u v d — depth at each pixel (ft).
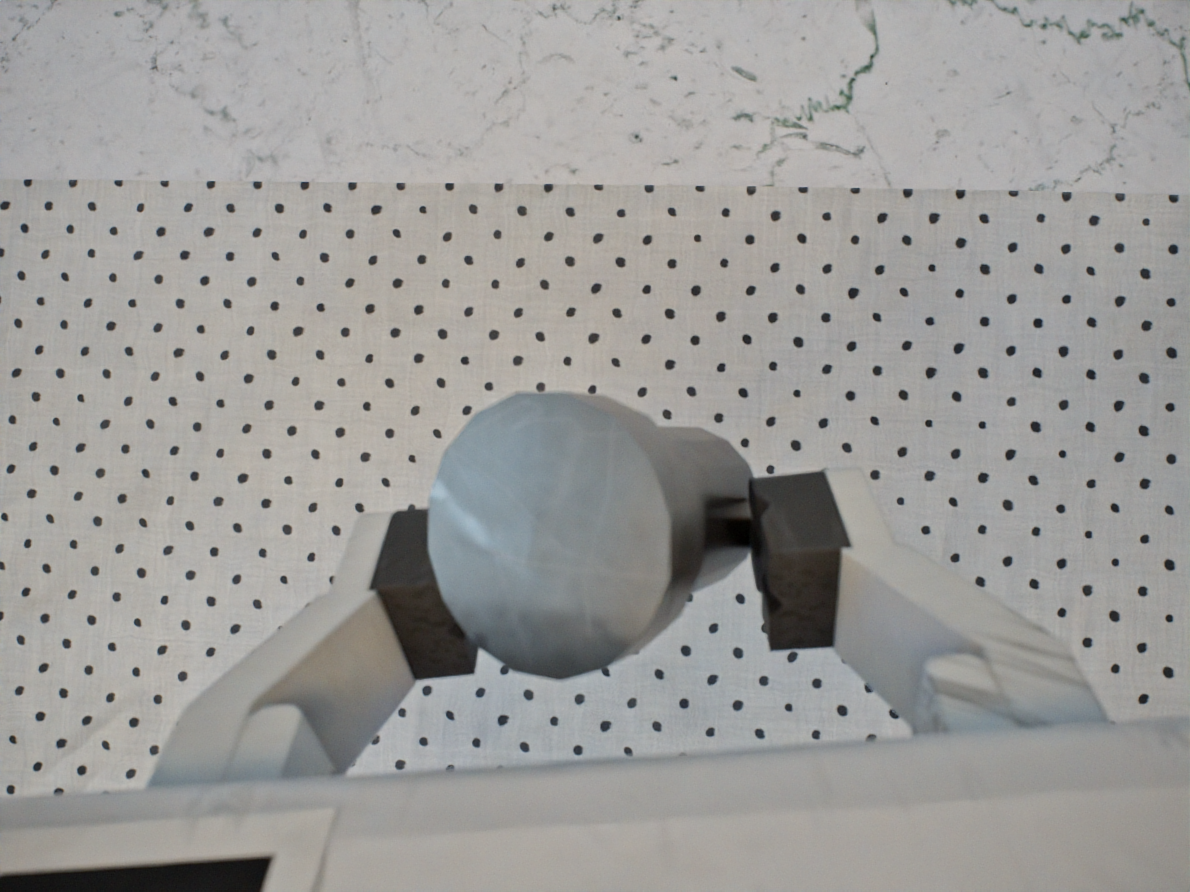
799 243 0.959
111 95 1.021
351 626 0.309
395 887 0.191
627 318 0.968
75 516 0.998
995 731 0.210
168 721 0.981
